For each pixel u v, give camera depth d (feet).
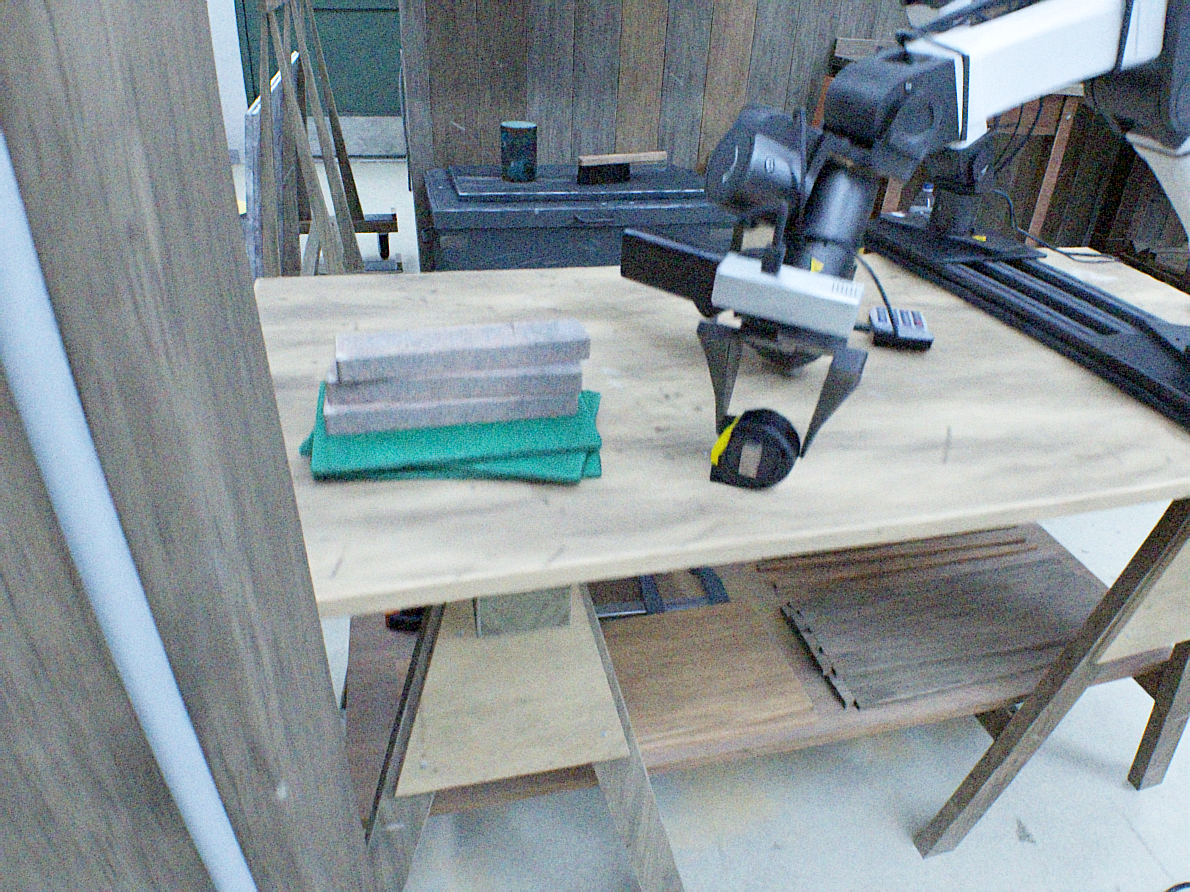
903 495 2.110
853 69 1.804
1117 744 4.223
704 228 7.366
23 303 0.610
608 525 1.932
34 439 0.669
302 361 2.621
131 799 1.008
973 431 2.429
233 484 0.879
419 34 7.379
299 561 1.283
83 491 0.707
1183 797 3.928
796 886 3.509
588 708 2.421
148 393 0.736
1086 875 3.559
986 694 3.374
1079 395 2.680
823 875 3.557
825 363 2.807
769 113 1.674
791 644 3.570
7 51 0.568
